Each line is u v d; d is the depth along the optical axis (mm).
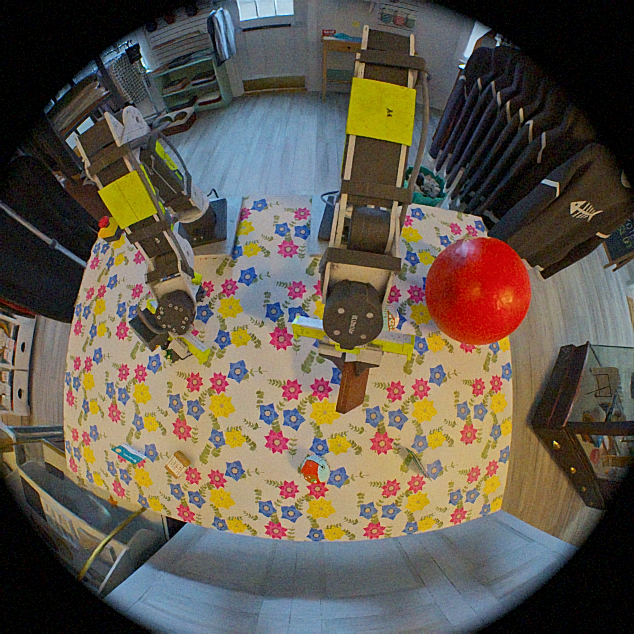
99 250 607
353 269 246
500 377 510
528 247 688
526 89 294
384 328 497
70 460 437
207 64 1528
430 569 497
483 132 639
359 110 185
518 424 1216
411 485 454
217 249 574
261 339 535
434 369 518
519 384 1284
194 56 1230
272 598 410
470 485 445
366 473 464
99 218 1069
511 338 1362
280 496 451
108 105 1325
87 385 500
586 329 1376
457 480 451
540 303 1429
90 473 434
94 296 566
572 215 450
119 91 1202
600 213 382
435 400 501
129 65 1032
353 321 240
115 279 577
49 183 465
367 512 440
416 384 511
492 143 610
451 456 467
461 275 357
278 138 1805
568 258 670
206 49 1273
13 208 325
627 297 1481
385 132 193
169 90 1562
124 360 520
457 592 338
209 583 432
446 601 314
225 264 581
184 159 1773
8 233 335
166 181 346
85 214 739
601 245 1670
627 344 1324
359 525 432
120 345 530
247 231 604
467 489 443
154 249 330
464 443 474
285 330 540
